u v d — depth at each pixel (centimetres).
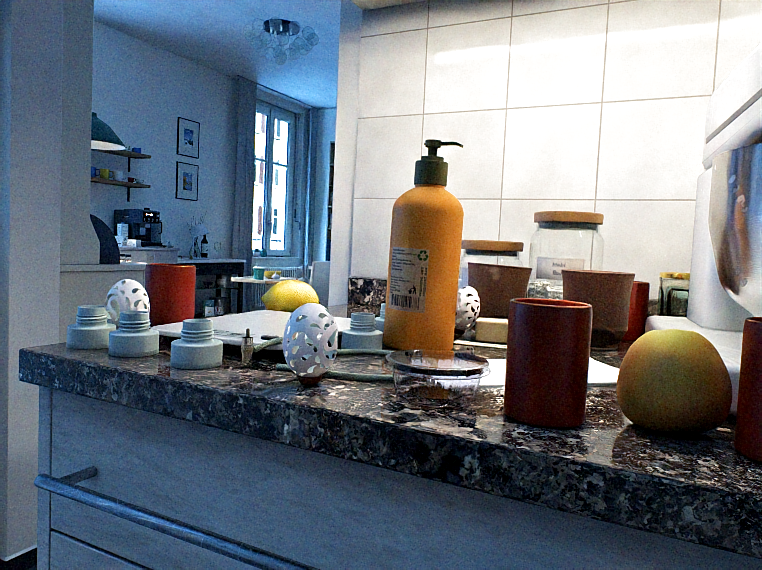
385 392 44.5
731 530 28.6
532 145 94.3
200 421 44.3
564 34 91.5
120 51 540.6
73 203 192.1
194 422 44.7
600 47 89.1
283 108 786.2
